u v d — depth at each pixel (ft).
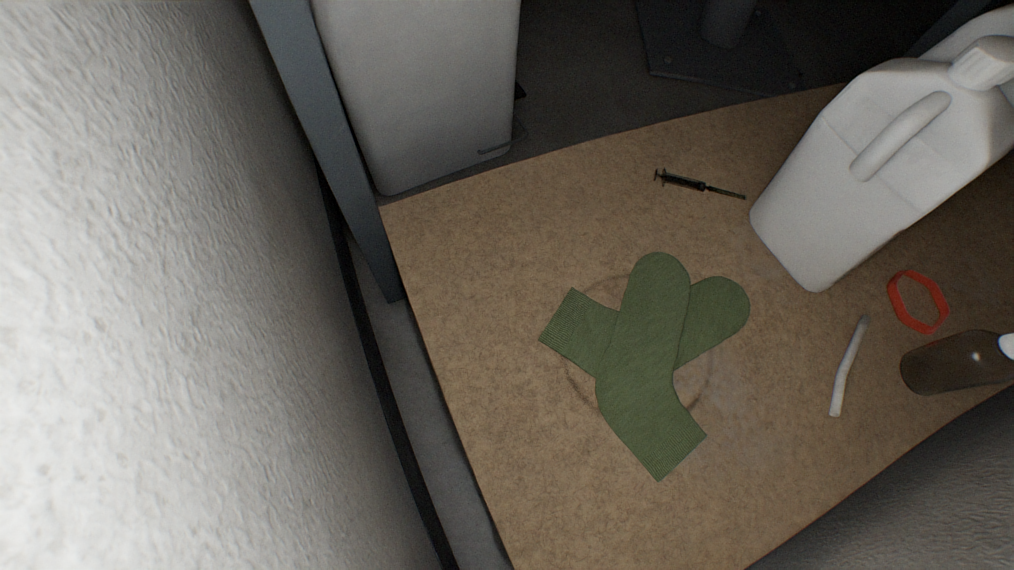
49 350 0.295
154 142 0.576
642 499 1.426
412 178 2.724
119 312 0.400
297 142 2.056
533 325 1.682
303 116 1.246
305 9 0.956
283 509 0.627
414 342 2.408
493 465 1.477
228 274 0.762
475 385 1.589
